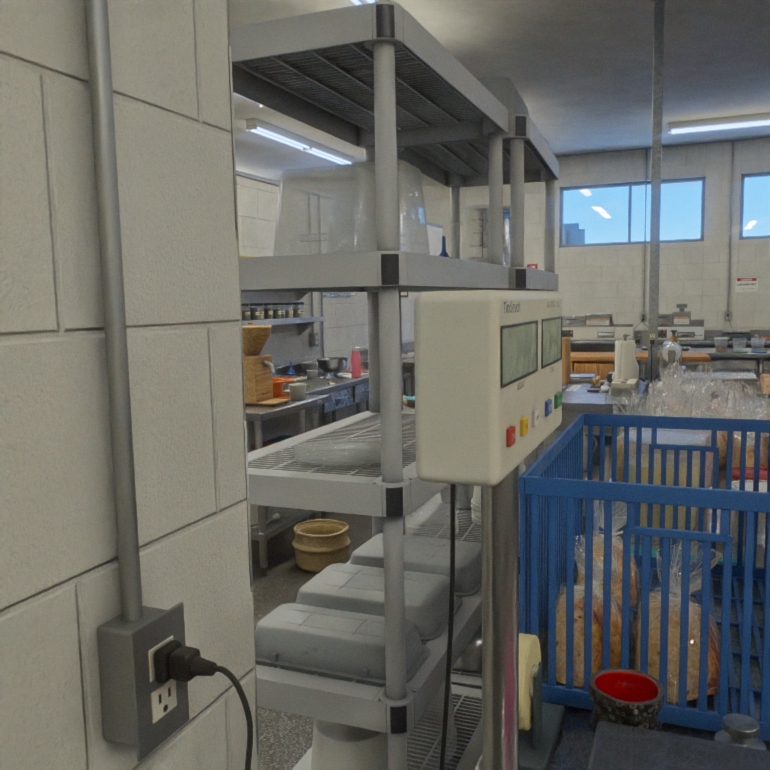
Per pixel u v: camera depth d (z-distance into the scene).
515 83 6.666
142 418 0.706
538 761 0.898
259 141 8.847
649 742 0.804
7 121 0.560
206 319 0.795
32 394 0.588
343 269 1.432
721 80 6.702
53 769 0.616
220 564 0.829
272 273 1.489
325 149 9.183
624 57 6.000
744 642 0.948
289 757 2.443
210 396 0.804
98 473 0.655
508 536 0.648
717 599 1.398
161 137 0.721
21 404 0.578
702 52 5.915
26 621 0.588
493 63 6.085
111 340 0.637
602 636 1.015
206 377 0.797
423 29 1.480
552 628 1.038
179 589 0.763
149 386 0.714
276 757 2.445
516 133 2.207
